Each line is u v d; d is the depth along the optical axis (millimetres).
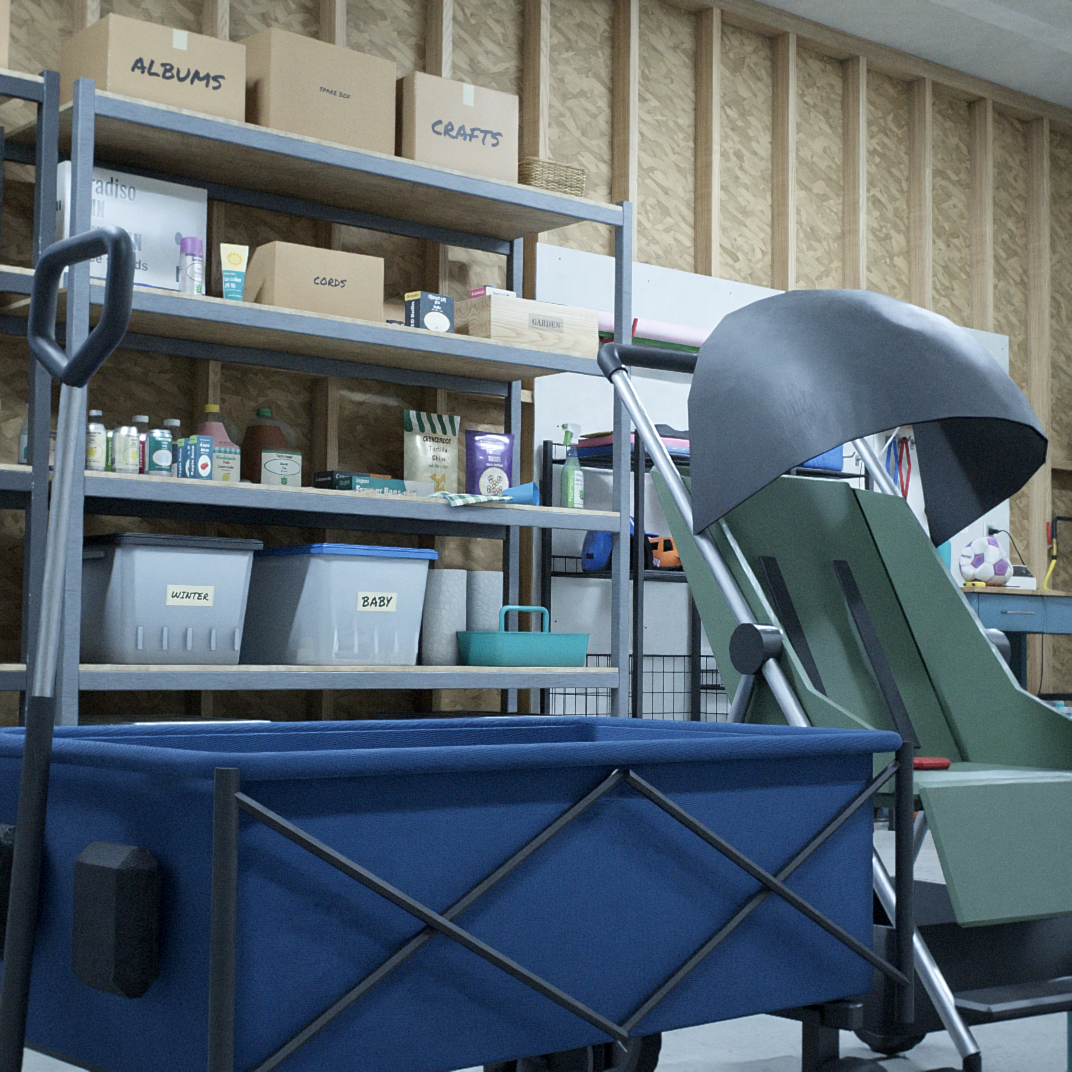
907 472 7182
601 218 5442
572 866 1680
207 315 4571
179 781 1500
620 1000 1714
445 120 5174
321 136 4930
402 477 5773
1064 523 8070
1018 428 2541
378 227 5579
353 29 5723
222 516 5189
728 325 2524
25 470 4249
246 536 5400
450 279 5929
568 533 6073
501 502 5153
